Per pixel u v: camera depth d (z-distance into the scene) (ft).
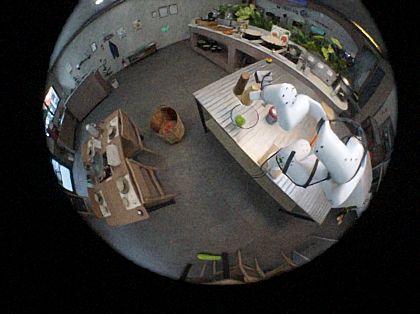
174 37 12.334
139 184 1.768
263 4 10.814
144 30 8.872
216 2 11.424
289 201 2.676
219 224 2.779
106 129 2.699
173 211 3.012
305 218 1.365
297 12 8.012
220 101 3.060
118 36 6.858
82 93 4.241
